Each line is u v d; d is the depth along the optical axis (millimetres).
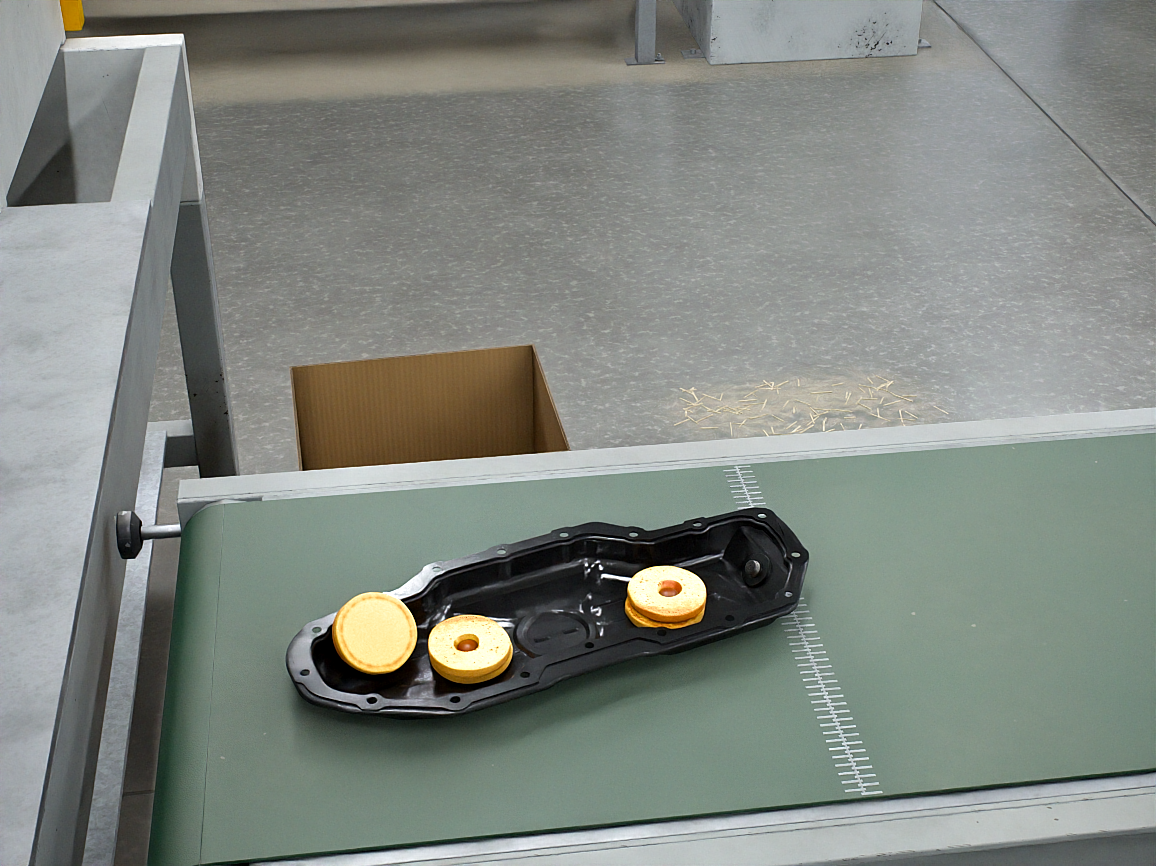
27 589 1295
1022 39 4938
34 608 1275
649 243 3791
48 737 1155
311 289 3602
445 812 1096
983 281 3635
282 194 4014
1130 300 3562
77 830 1219
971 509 1386
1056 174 4115
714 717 1173
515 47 4877
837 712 1177
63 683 1207
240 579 1306
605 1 5230
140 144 2064
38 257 1776
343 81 4644
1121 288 3608
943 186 4055
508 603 1274
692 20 4944
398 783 1118
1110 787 1121
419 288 3606
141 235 1821
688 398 3223
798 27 4727
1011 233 3836
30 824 1087
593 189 4039
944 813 1101
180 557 1370
